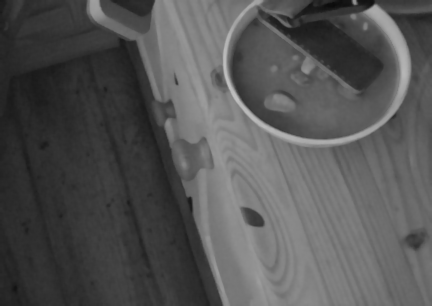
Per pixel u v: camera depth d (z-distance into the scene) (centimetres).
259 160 81.2
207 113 83.4
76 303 168.2
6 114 185.2
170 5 88.4
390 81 78.5
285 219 78.8
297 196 79.7
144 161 180.3
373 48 79.7
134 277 170.3
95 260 171.7
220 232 126.6
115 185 178.2
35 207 176.5
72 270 170.9
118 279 170.1
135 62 180.7
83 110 185.3
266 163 81.0
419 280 76.2
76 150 181.5
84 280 170.1
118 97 186.5
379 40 80.1
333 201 79.4
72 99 186.3
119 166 180.8
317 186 80.0
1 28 38.3
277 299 75.9
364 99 77.7
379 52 79.7
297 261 77.2
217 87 84.3
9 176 179.3
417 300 75.5
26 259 171.9
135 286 169.5
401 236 78.0
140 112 184.9
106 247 172.8
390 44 80.0
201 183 134.8
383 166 80.8
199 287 169.3
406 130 82.2
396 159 81.0
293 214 79.0
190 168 92.4
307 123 76.8
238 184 80.3
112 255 172.1
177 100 131.0
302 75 78.5
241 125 82.6
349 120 76.9
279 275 76.7
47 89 187.4
